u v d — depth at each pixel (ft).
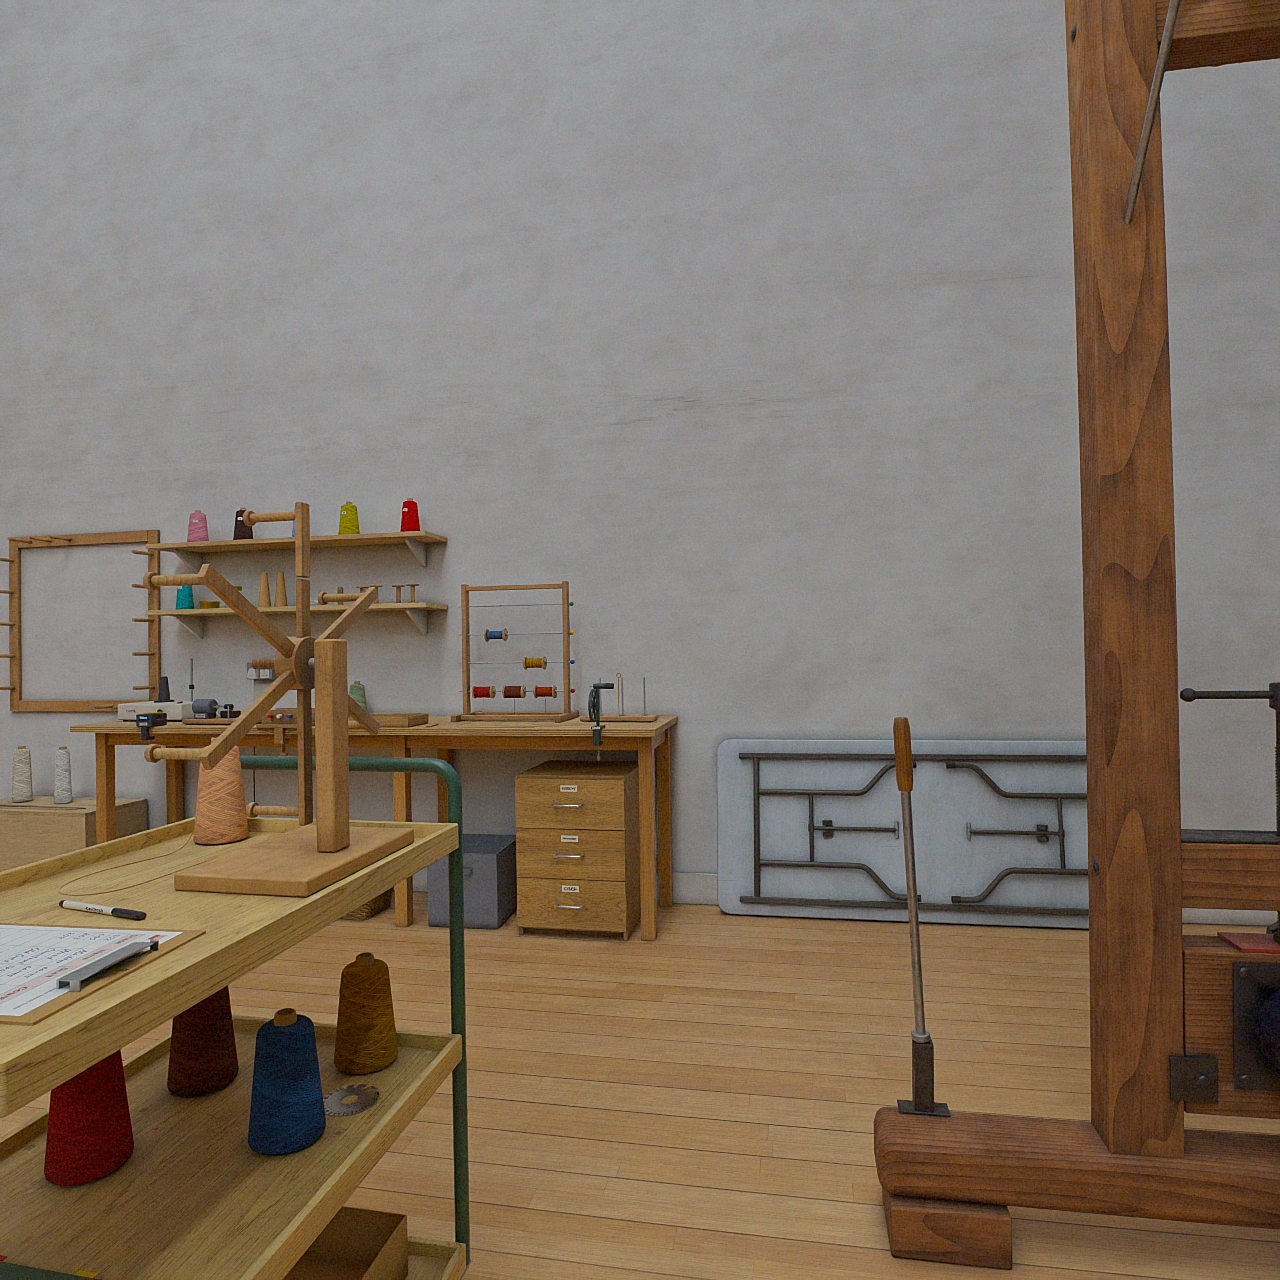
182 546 12.876
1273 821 10.642
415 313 13.003
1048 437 11.209
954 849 11.059
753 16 12.021
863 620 11.658
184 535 13.770
